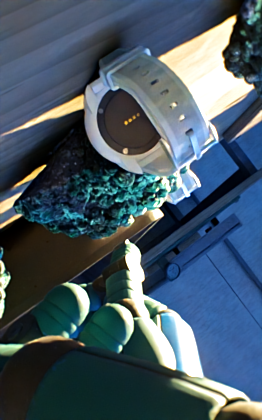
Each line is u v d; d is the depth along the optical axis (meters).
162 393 0.104
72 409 0.109
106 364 0.115
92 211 0.365
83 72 0.302
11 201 0.430
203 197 3.068
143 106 0.276
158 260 2.108
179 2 0.305
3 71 0.243
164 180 0.363
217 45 0.427
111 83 0.288
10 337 0.189
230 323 2.900
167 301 2.841
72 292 0.195
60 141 0.374
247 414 0.099
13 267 0.484
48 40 0.245
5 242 0.492
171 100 0.274
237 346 2.874
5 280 0.397
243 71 0.373
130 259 0.354
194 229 2.187
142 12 0.284
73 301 0.194
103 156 0.328
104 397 0.107
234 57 0.362
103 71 0.288
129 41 0.306
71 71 0.290
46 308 0.193
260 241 3.086
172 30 0.335
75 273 0.486
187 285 2.895
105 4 0.251
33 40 0.237
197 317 2.860
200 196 3.064
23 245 0.493
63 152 0.361
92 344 0.202
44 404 0.114
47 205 0.356
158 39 0.333
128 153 0.326
